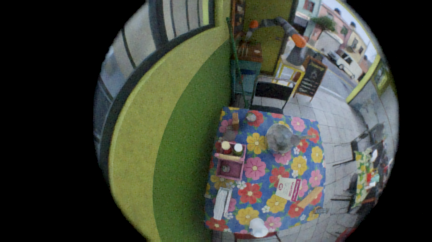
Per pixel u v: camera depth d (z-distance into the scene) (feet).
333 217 1.825
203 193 1.812
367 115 5.936
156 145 0.613
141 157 0.401
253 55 3.164
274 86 2.591
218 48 1.758
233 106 5.180
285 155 1.704
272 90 2.713
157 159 0.603
